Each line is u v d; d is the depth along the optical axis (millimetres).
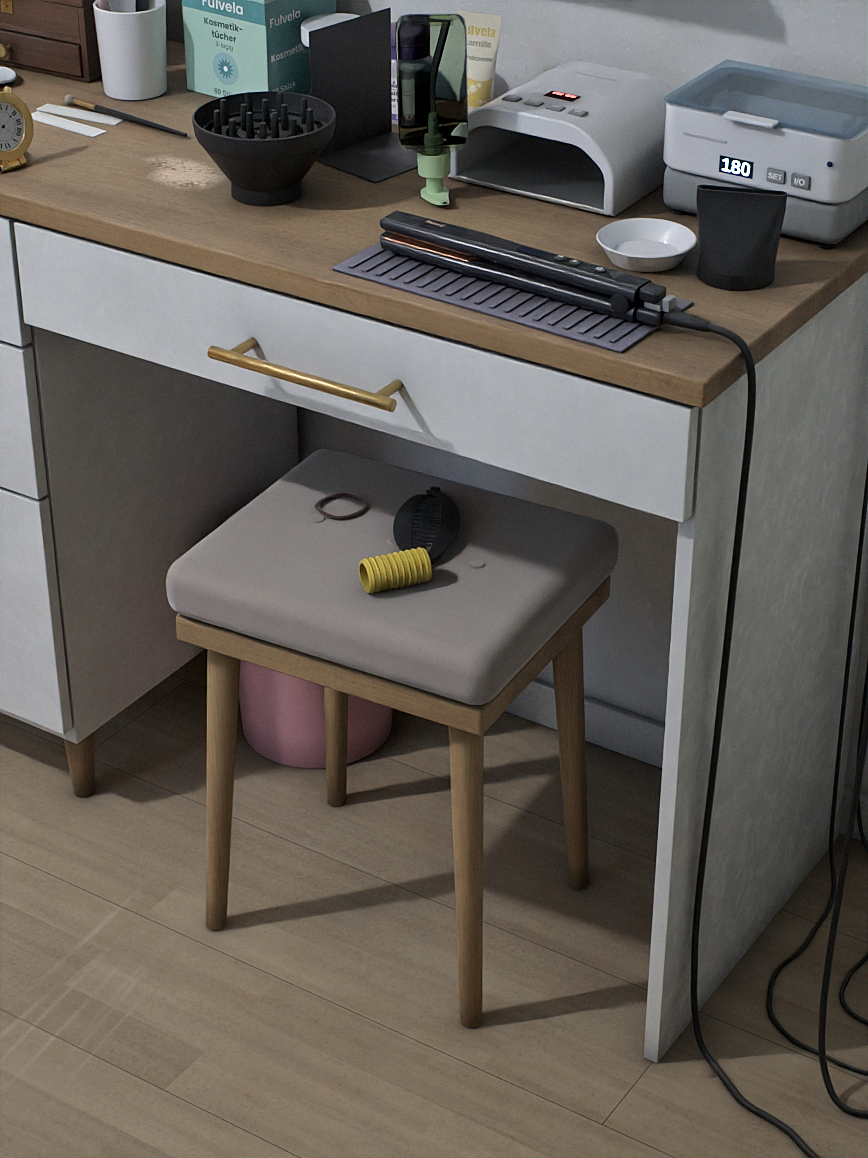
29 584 2391
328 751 2521
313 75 2174
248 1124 2139
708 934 2228
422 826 2535
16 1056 2218
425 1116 2148
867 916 2401
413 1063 2209
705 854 2116
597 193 2123
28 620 2420
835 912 2101
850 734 2467
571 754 2334
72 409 2322
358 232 2060
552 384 1883
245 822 2542
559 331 1869
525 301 1919
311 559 2151
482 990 2300
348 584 2111
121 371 2374
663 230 2029
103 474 2399
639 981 2312
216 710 2233
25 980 2313
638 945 2360
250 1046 2230
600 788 2597
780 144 1991
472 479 2607
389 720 2671
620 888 2441
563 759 2344
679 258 1976
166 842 2510
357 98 2229
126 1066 2206
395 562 2086
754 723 2164
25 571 2385
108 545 2443
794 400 2004
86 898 2427
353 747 2625
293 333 2020
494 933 2377
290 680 2556
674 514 1873
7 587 2414
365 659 2064
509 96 2123
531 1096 2171
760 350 1874
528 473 1940
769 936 2373
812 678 2276
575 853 2409
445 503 2210
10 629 2444
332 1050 2225
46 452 2308
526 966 2332
